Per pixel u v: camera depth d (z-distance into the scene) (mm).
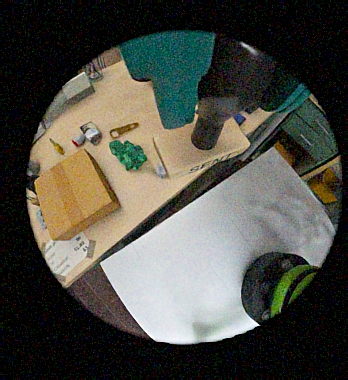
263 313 212
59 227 241
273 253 278
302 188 361
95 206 262
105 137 378
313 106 681
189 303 251
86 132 353
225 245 294
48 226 239
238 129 86
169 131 81
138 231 494
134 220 313
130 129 389
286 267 237
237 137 84
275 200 340
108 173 344
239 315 247
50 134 368
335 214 1066
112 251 434
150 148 379
